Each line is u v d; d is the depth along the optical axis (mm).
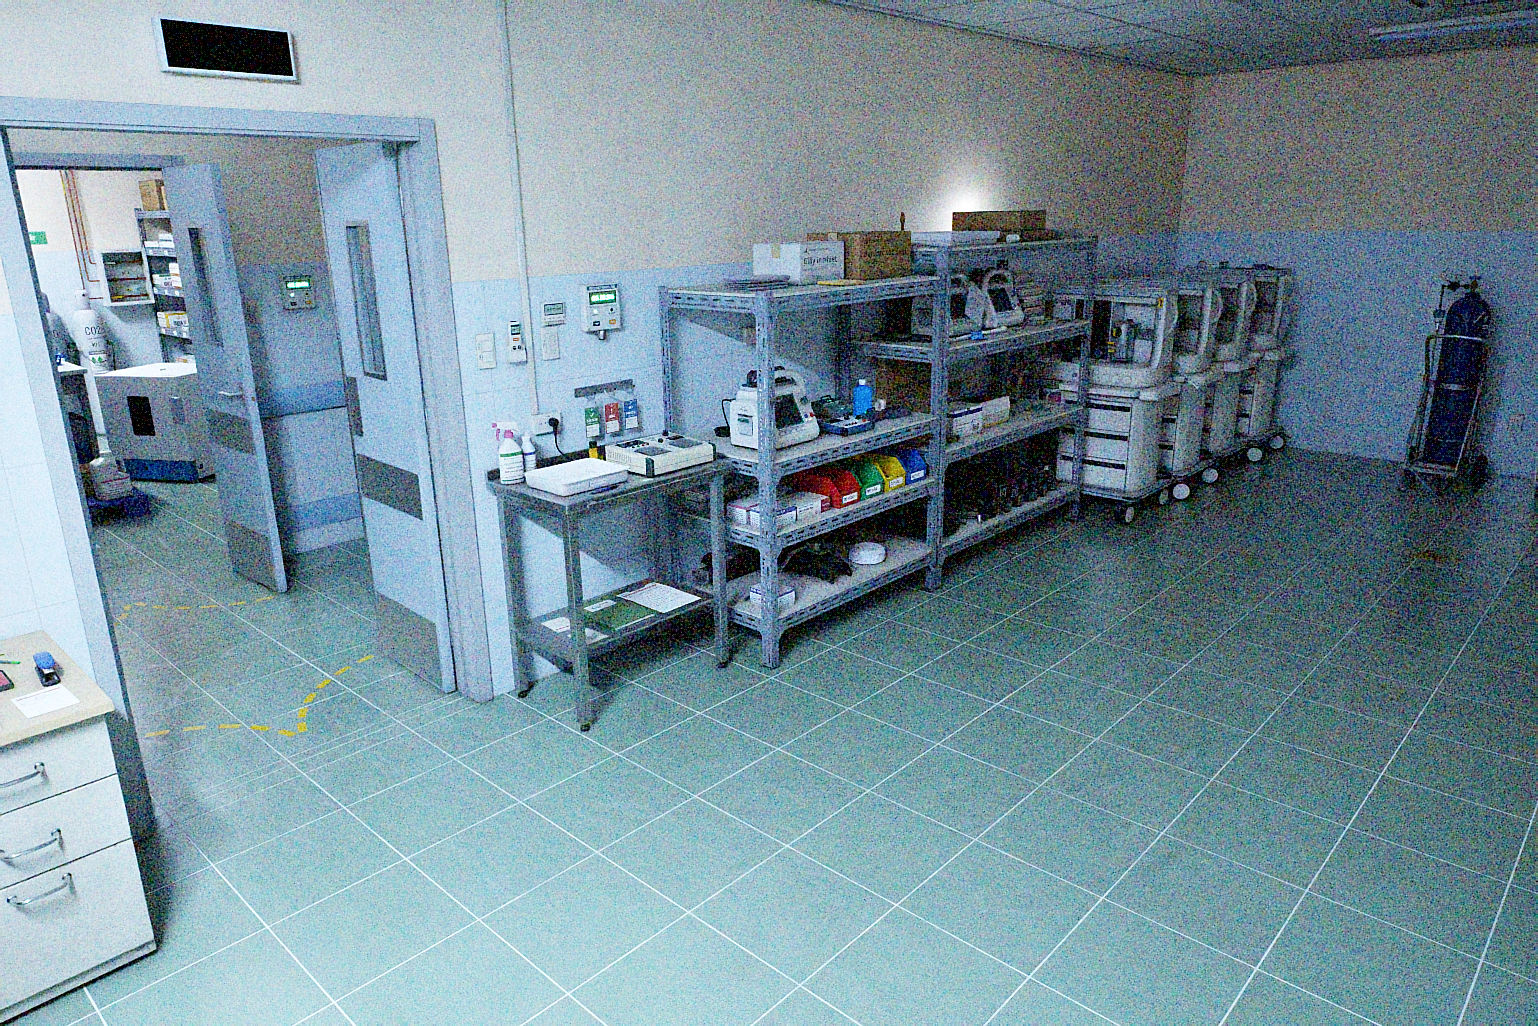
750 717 3780
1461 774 3314
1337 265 7250
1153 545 5586
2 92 2545
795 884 2839
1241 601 4781
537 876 2896
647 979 2499
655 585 4281
